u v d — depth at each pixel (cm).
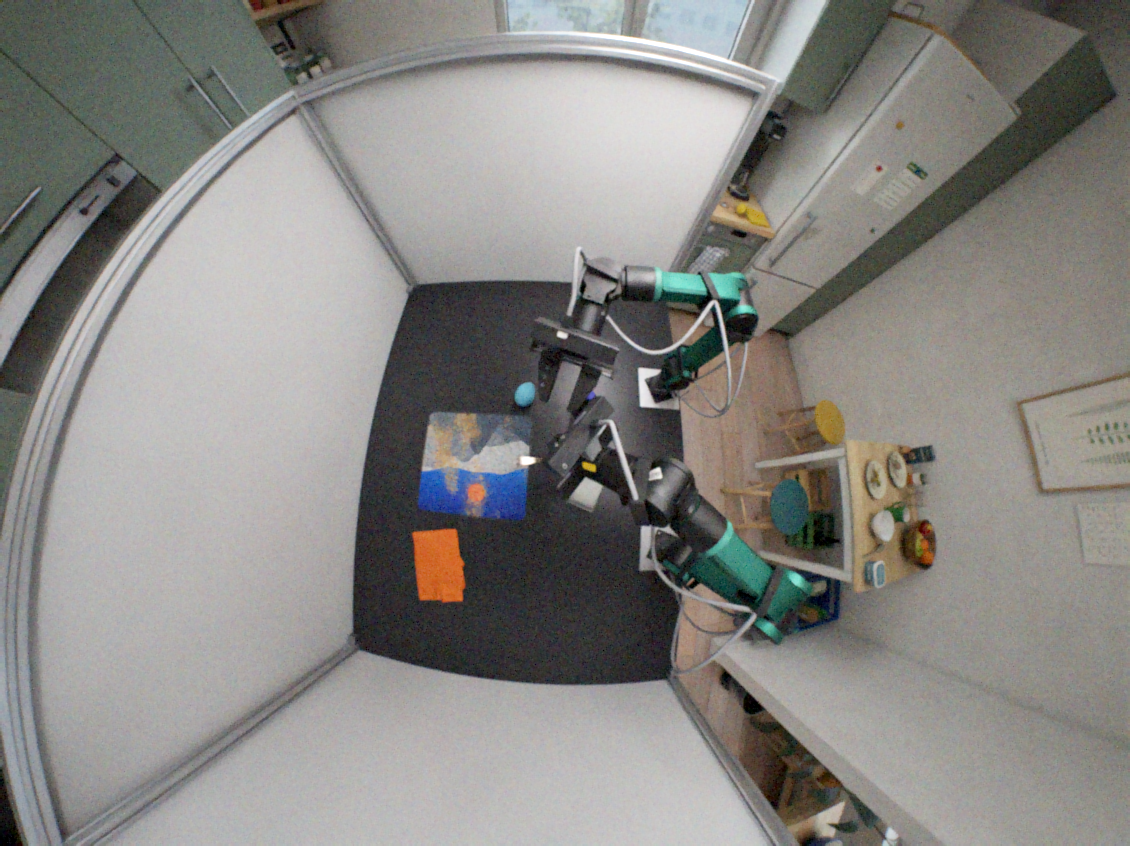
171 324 18.9
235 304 28.4
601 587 63.2
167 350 19.0
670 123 35.1
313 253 42.6
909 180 45.9
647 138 39.0
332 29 42.9
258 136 21.7
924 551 65.5
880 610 86.3
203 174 15.9
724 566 24.9
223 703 19.3
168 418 20.0
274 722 24.8
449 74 27.5
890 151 41.5
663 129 36.5
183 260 18.4
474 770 28.7
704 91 27.9
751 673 91.7
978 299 48.6
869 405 114.4
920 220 59.6
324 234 44.0
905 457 84.7
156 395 18.1
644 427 74.4
